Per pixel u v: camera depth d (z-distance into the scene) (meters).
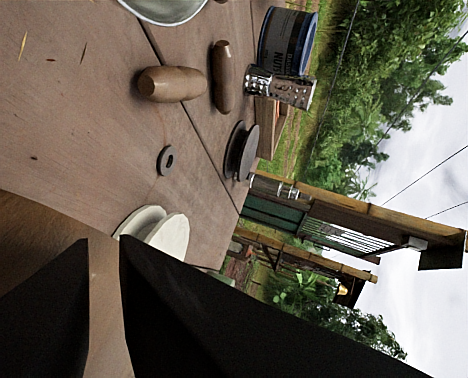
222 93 0.279
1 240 0.066
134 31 0.162
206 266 0.486
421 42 11.610
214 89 0.282
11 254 0.066
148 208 0.224
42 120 0.125
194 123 0.275
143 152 0.205
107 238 0.081
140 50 0.171
